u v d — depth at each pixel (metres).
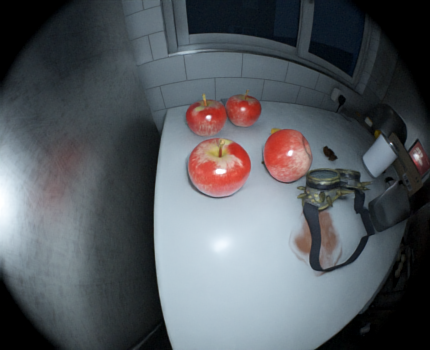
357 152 0.216
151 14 0.130
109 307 0.079
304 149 0.123
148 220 0.299
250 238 0.139
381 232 0.091
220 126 0.208
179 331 0.076
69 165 0.093
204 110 0.186
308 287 0.093
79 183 0.109
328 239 0.121
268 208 0.158
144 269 0.211
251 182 0.181
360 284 0.060
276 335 0.062
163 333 0.143
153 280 0.227
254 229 0.145
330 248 0.114
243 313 0.089
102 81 0.134
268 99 0.459
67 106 0.077
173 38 0.256
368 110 0.403
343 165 0.191
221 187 0.127
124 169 0.227
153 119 0.433
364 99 0.340
